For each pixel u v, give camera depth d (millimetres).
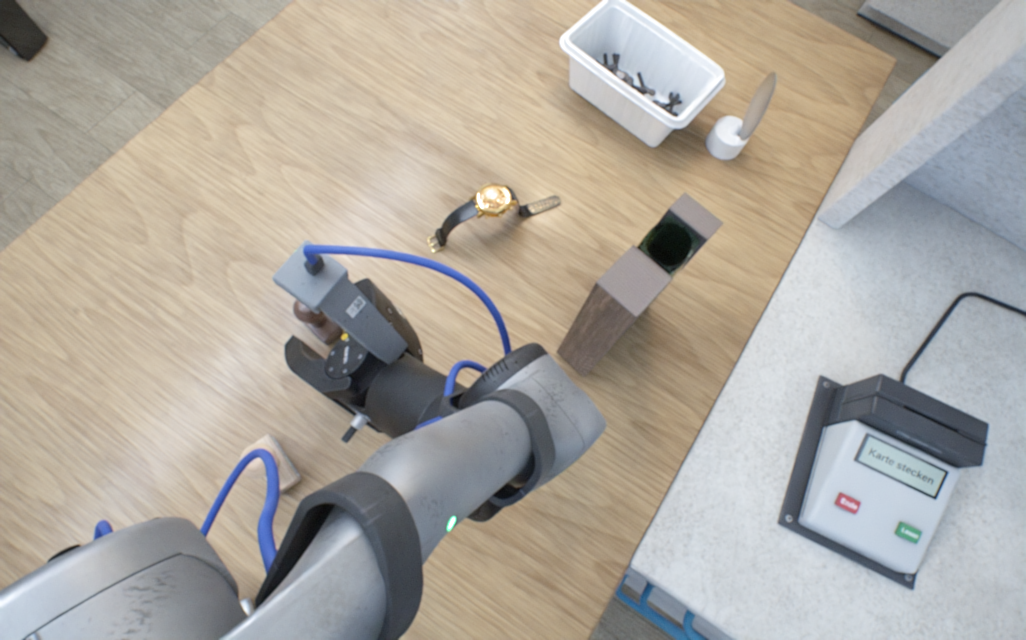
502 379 310
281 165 671
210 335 595
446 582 535
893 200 728
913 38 1839
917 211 726
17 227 1389
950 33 1717
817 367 641
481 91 732
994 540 592
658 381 620
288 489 551
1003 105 604
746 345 647
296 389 584
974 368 657
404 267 640
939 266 700
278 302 614
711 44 792
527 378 311
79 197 635
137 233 627
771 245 690
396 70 732
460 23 767
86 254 614
